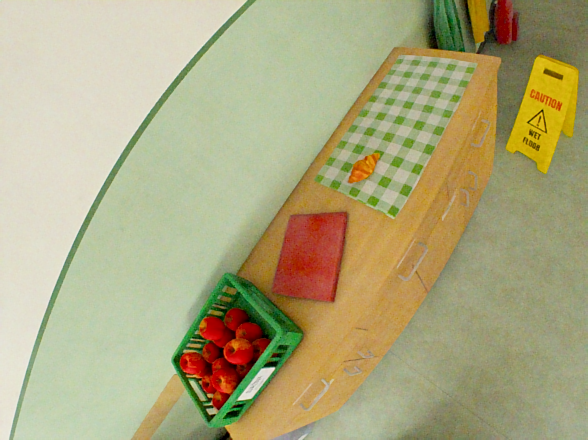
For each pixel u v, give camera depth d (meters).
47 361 0.605
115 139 0.544
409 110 0.824
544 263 1.014
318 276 0.772
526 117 1.065
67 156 0.484
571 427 0.658
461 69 0.756
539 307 0.962
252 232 0.949
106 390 0.796
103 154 0.539
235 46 0.621
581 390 0.698
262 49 0.670
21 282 0.497
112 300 0.698
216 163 0.749
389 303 0.852
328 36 0.778
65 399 0.686
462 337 1.139
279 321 0.736
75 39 0.389
